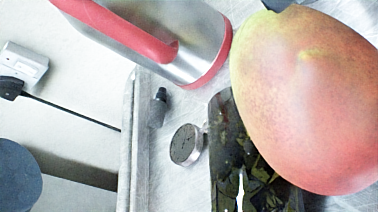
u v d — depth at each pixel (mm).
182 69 448
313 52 203
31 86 776
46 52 741
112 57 768
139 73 578
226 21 469
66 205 950
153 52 371
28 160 86
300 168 219
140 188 472
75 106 887
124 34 350
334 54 203
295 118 207
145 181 484
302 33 205
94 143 1024
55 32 703
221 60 457
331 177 214
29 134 963
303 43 204
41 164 1090
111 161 1112
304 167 216
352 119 202
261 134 230
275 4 53
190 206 411
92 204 1004
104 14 333
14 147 85
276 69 209
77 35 714
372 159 209
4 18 668
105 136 1001
